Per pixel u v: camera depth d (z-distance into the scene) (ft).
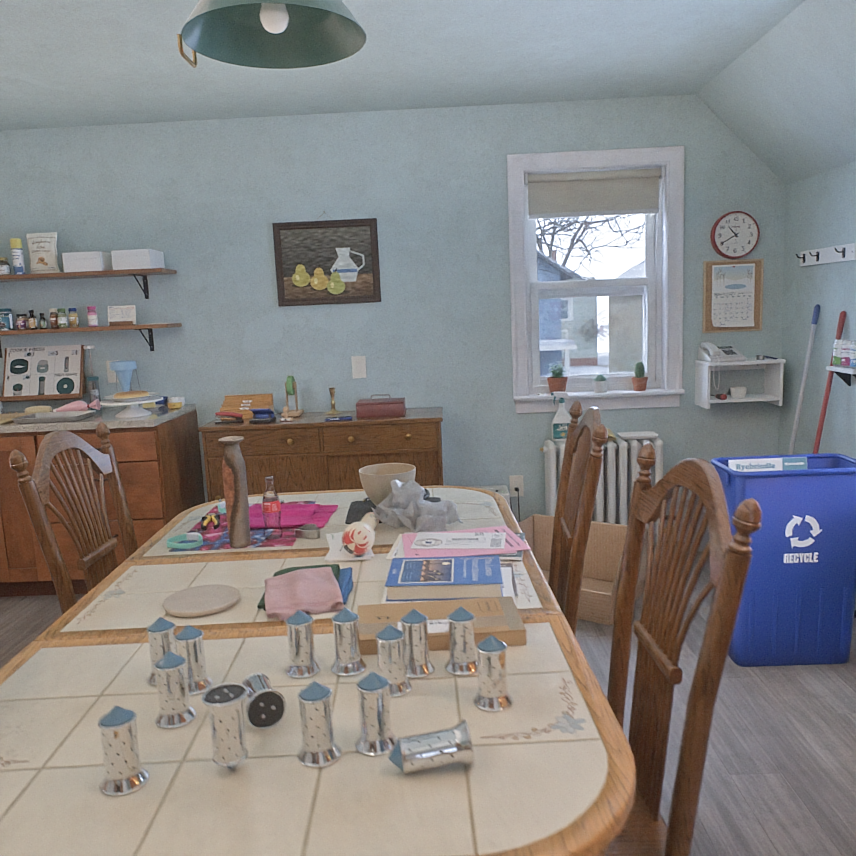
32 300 13.754
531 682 4.071
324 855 2.837
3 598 12.757
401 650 3.992
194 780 3.337
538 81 11.824
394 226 13.420
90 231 13.539
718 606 3.699
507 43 10.058
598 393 13.647
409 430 12.523
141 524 12.252
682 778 3.916
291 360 13.833
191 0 8.263
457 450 14.037
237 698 3.312
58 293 13.724
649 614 4.716
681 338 13.560
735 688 8.747
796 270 12.930
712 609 3.756
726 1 8.966
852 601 9.045
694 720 3.834
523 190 13.245
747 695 8.582
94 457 7.302
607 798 3.089
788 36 9.829
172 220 13.480
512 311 13.544
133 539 7.634
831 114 10.500
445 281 13.554
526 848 2.825
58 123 13.001
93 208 13.474
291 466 12.679
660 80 12.066
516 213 13.297
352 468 12.717
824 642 9.148
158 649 4.210
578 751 3.424
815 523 8.858
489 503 7.840
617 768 3.285
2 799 3.264
